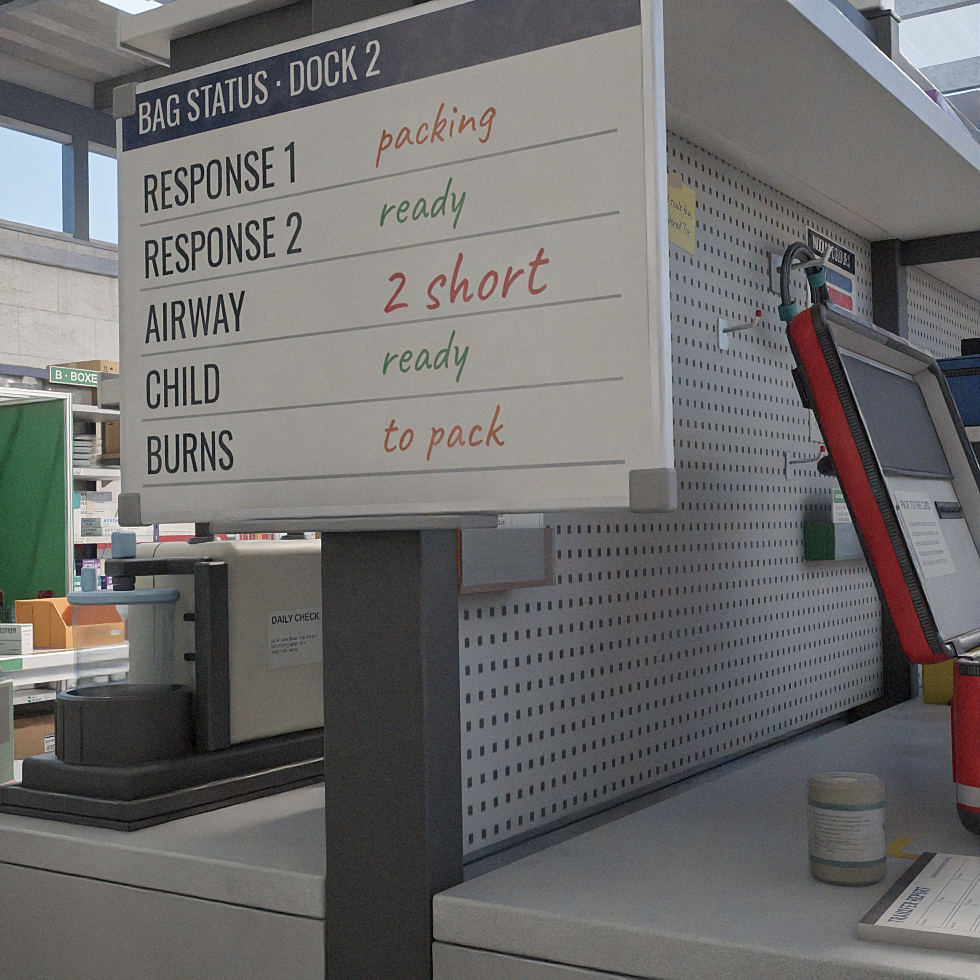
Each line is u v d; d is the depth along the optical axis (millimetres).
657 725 1420
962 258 2049
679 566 1479
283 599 1438
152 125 1146
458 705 1040
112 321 6689
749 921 913
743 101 1395
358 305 1022
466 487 965
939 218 1952
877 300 2098
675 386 1486
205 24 1156
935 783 1381
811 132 1511
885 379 1437
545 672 1231
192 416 1115
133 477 1152
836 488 1928
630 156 898
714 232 1591
